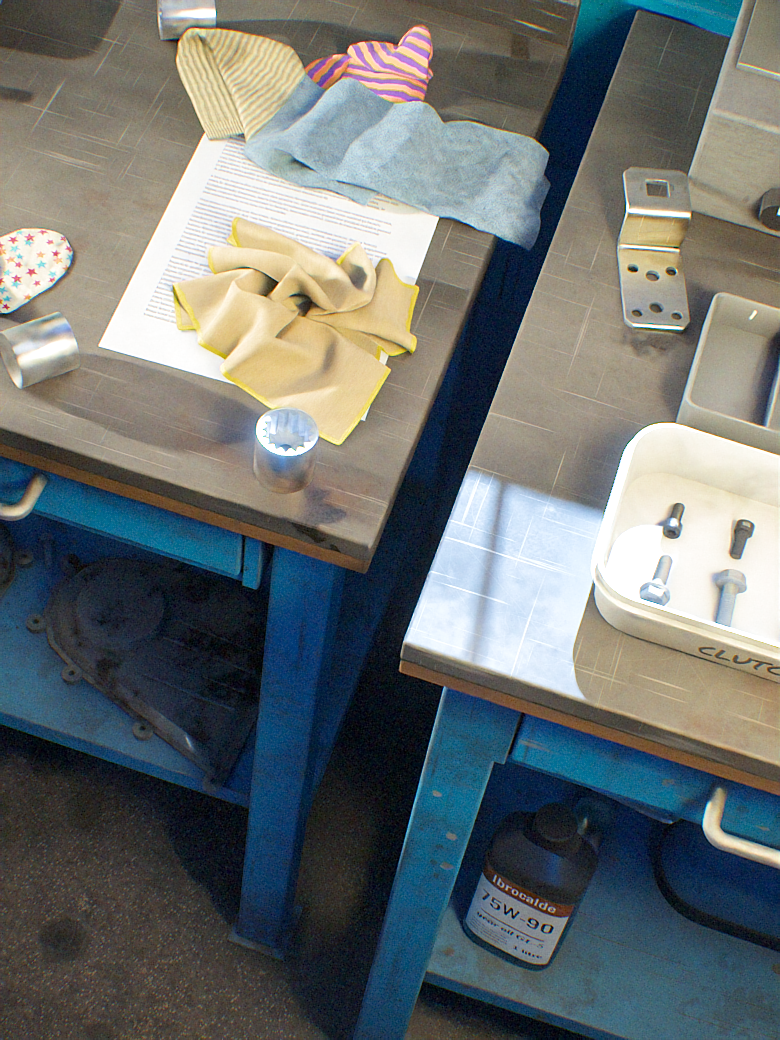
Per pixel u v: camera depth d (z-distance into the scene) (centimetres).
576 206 146.4
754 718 120.7
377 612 201.2
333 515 132.8
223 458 134.8
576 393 135.2
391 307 143.5
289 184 151.6
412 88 158.4
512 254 194.5
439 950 183.6
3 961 199.0
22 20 160.0
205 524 141.3
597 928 186.7
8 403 135.7
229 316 138.6
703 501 130.1
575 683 120.9
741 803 129.5
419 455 207.2
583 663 121.8
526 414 133.6
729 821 131.9
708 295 142.3
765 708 121.3
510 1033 200.2
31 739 214.8
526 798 194.4
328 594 144.0
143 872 206.7
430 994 201.8
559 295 140.7
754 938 186.5
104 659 192.0
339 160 150.4
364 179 149.5
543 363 136.6
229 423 136.7
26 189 148.3
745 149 139.9
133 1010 197.3
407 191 149.8
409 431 138.0
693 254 144.7
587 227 145.2
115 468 133.9
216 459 134.7
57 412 135.7
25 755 213.5
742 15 145.0
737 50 142.3
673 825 192.1
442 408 199.6
